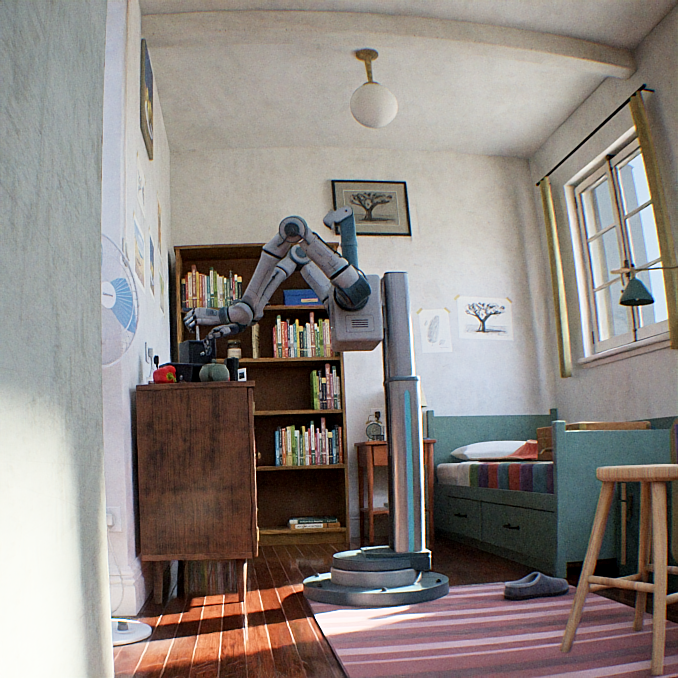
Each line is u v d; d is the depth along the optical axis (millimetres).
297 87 3842
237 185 4736
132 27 2702
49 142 279
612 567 2813
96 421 387
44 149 271
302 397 4698
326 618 2246
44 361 278
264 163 4732
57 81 287
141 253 3033
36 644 251
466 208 4705
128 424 2564
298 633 2088
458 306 4706
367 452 4344
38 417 268
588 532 2678
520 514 3101
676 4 2419
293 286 4698
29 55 240
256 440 4704
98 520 384
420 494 2541
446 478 4394
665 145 2906
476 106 3952
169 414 2598
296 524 4436
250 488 2642
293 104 4067
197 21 3020
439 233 4709
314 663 1755
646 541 1661
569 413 4485
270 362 4470
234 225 4736
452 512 4180
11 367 234
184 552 2598
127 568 2436
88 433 365
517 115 4011
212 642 2018
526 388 4699
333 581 2616
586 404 4221
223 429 2595
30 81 244
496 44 2996
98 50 384
